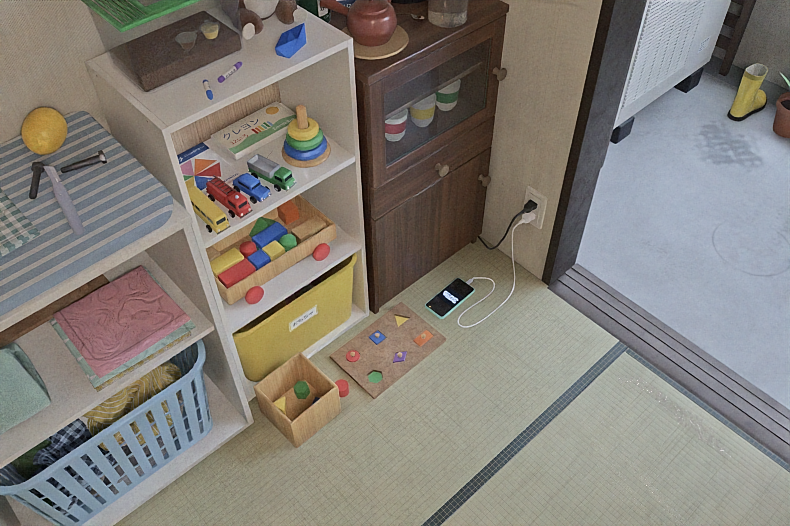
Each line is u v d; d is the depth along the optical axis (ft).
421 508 5.412
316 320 6.137
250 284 5.402
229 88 4.140
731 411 5.919
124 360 4.475
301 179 5.023
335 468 5.637
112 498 5.214
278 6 4.517
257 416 5.953
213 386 5.941
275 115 5.419
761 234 7.301
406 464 5.654
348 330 6.538
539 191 6.254
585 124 5.424
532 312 6.656
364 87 4.784
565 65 5.280
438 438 5.803
